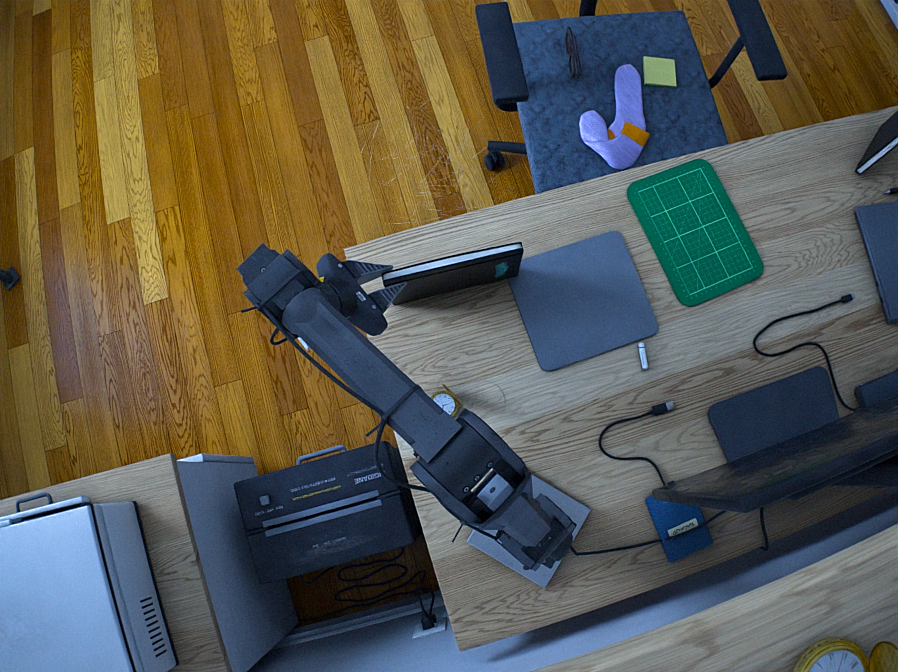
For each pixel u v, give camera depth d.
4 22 2.085
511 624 0.966
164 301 1.842
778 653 0.294
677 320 1.068
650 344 1.059
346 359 0.666
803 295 1.077
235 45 2.029
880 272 1.064
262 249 0.777
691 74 1.468
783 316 1.069
